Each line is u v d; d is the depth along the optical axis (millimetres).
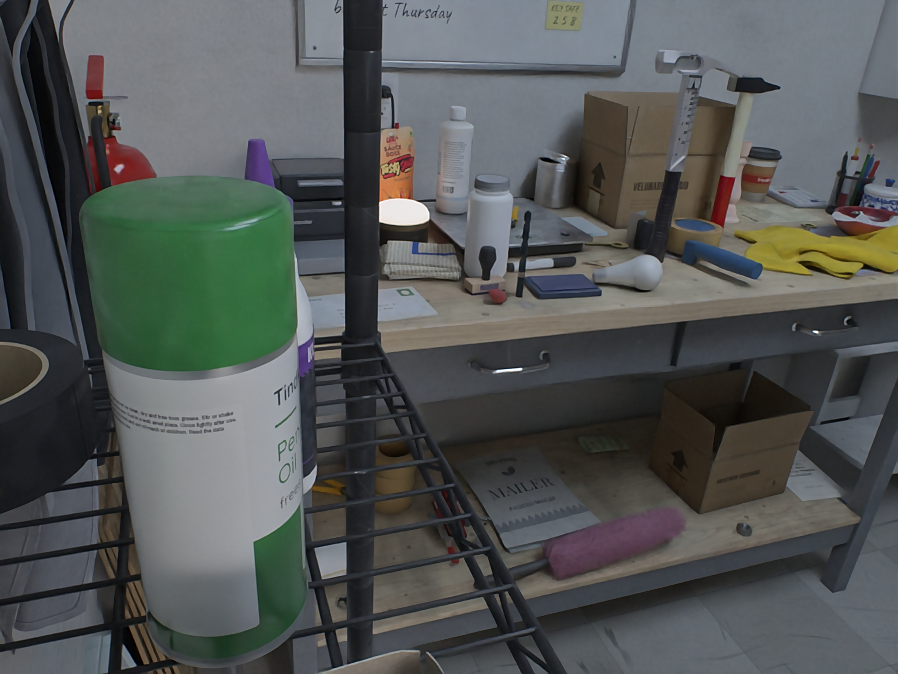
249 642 274
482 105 1582
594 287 1168
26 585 667
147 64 1340
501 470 1788
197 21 1336
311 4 1375
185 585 257
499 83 1573
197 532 246
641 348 1258
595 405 2081
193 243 202
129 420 231
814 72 1827
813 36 1780
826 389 2044
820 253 1358
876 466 1674
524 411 2004
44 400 349
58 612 704
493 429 1996
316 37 1403
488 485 1737
